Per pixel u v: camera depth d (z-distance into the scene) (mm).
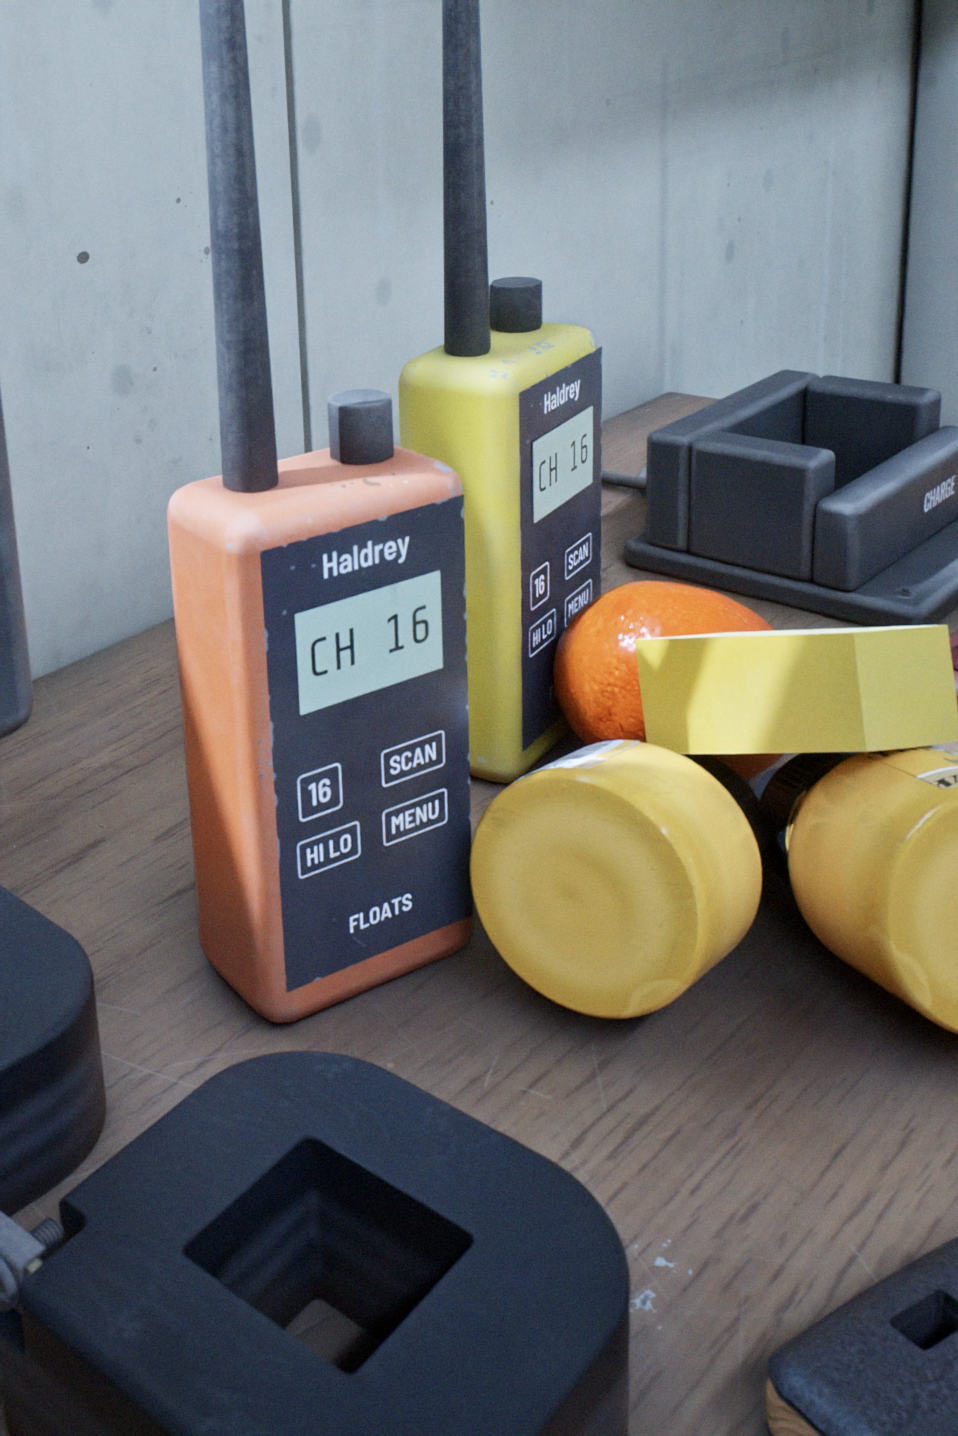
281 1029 323
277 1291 249
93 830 406
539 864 312
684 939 292
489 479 381
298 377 566
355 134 567
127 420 513
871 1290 234
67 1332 217
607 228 688
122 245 499
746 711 320
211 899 331
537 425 383
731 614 373
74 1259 228
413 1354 208
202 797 325
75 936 361
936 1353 222
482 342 386
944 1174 270
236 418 300
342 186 567
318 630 299
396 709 313
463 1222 228
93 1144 293
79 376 496
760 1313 247
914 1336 232
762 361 805
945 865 285
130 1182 242
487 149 621
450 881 330
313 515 296
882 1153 276
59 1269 227
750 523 497
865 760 315
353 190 571
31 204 472
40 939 306
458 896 332
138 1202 238
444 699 318
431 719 318
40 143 471
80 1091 287
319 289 567
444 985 332
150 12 492
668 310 734
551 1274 218
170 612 541
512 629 391
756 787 367
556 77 644
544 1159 238
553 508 395
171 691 479
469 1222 228
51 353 487
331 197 564
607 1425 212
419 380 388
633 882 299
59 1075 281
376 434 312
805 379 560
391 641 308
